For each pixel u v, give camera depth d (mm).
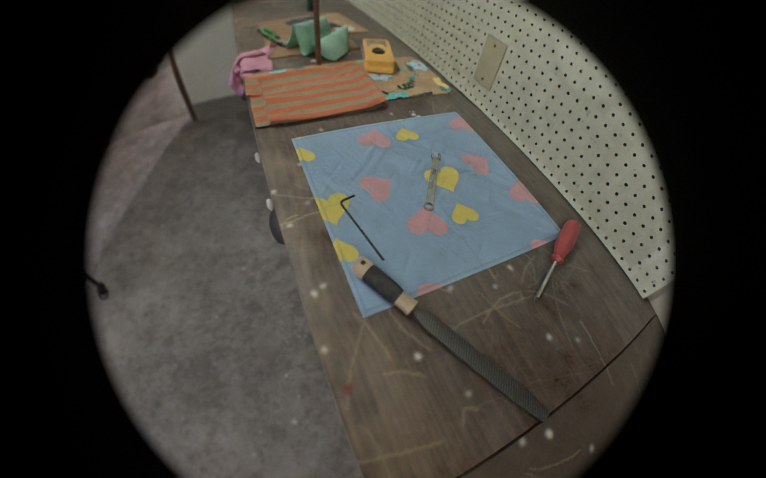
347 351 339
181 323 1173
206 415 999
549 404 326
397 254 418
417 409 312
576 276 435
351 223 440
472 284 407
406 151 547
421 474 276
